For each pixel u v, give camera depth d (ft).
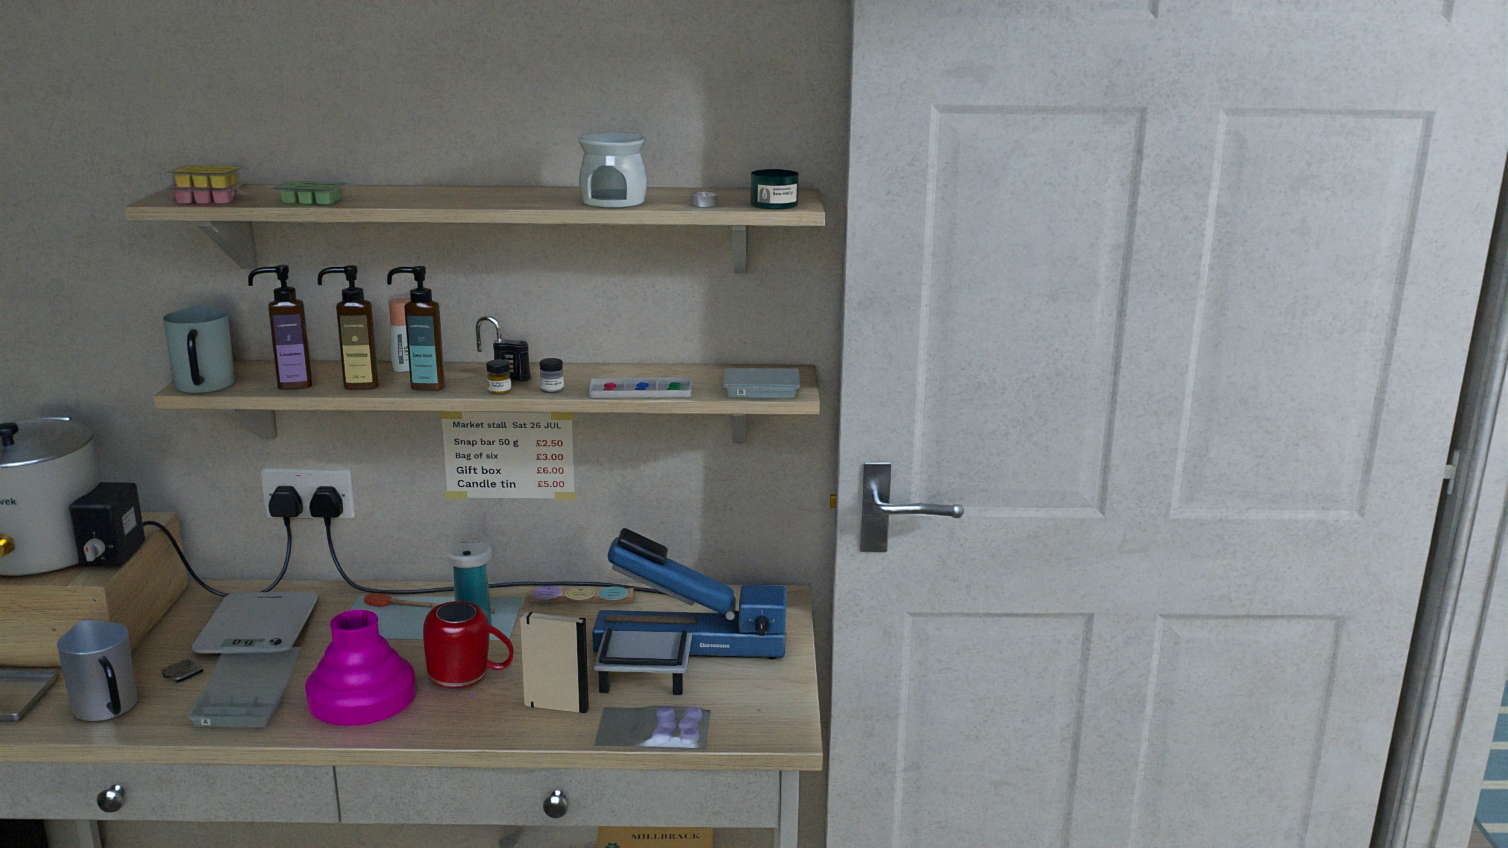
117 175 6.831
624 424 7.284
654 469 7.374
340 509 7.365
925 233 6.423
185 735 6.090
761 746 6.056
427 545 7.536
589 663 6.719
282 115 6.726
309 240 6.943
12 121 6.739
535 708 6.331
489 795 6.133
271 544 7.537
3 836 7.671
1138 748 7.399
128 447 7.340
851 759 7.429
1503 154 6.281
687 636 6.673
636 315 7.075
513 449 7.327
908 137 6.266
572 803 6.146
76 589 6.470
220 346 6.623
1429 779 7.543
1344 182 6.334
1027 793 7.506
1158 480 6.853
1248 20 6.082
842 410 6.729
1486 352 6.799
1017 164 6.311
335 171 6.821
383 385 6.779
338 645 6.212
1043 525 6.941
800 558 7.555
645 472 7.380
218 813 6.173
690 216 6.286
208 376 6.618
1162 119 6.233
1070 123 6.260
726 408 6.611
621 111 6.714
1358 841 7.607
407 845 8.230
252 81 6.669
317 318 7.086
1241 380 6.672
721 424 7.283
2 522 6.419
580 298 7.045
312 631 6.993
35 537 6.482
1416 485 6.858
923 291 6.522
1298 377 6.666
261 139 6.767
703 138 6.759
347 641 6.189
